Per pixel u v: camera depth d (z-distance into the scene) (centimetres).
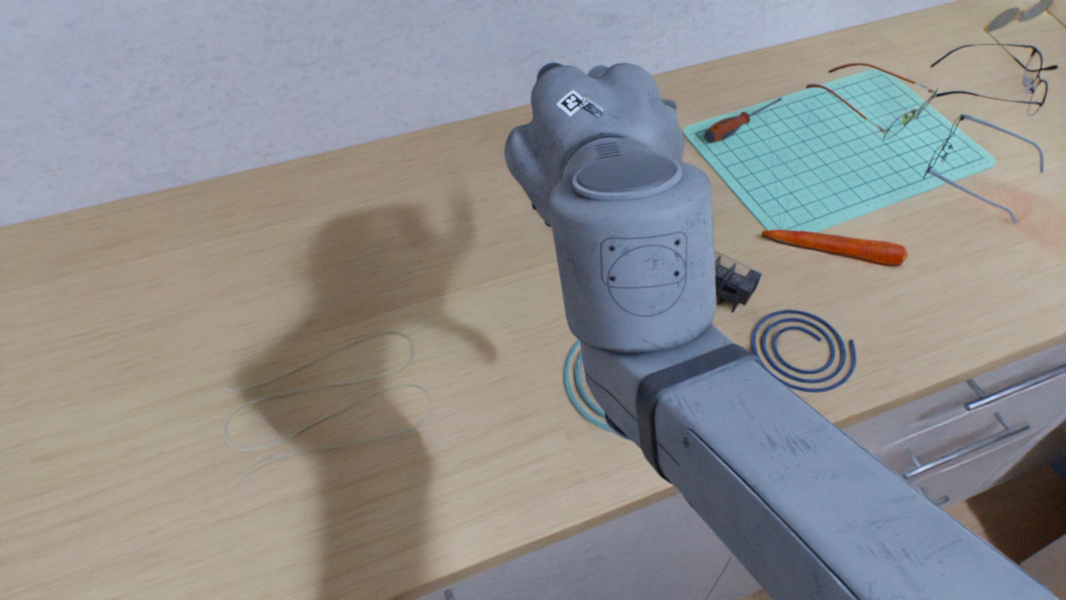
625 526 82.6
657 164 35.8
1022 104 110.1
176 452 73.3
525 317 84.3
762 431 30.9
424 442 74.5
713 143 102.9
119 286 85.6
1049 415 125.1
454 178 97.9
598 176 35.5
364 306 84.7
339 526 69.1
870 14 122.0
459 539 68.6
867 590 23.9
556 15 98.9
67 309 83.5
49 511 69.4
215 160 95.5
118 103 85.4
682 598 122.7
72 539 67.9
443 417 76.2
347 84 94.6
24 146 85.0
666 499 81.0
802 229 93.3
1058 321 85.7
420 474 72.4
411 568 66.9
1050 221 95.4
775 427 31.0
